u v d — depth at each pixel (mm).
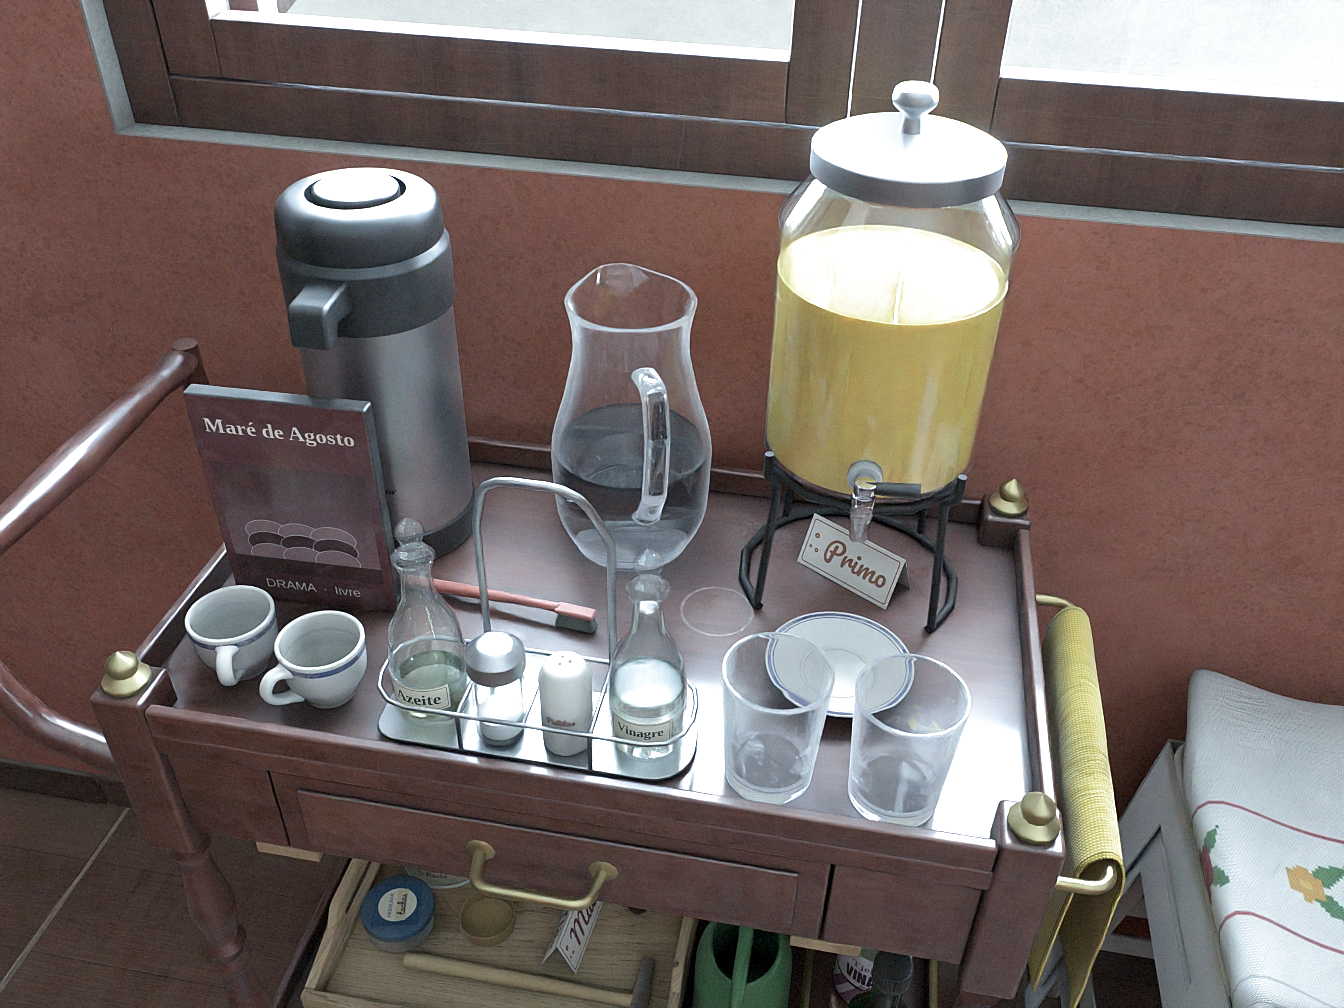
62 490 890
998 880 730
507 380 1105
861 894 777
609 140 977
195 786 845
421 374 866
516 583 945
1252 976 849
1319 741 1042
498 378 1106
